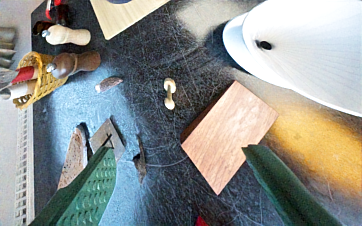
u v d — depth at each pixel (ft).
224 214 0.526
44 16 1.901
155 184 0.661
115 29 1.084
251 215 0.495
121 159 0.775
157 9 1.009
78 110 1.045
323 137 0.478
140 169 0.682
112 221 0.695
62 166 0.945
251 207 0.501
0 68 1.580
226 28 0.656
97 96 1.003
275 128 0.538
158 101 0.785
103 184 0.211
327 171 0.452
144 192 0.671
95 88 1.038
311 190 0.454
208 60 0.732
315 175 0.460
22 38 2.394
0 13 2.363
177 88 0.760
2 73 0.850
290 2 0.444
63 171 0.881
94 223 0.177
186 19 0.872
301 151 0.490
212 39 0.758
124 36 1.074
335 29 0.416
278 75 0.390
